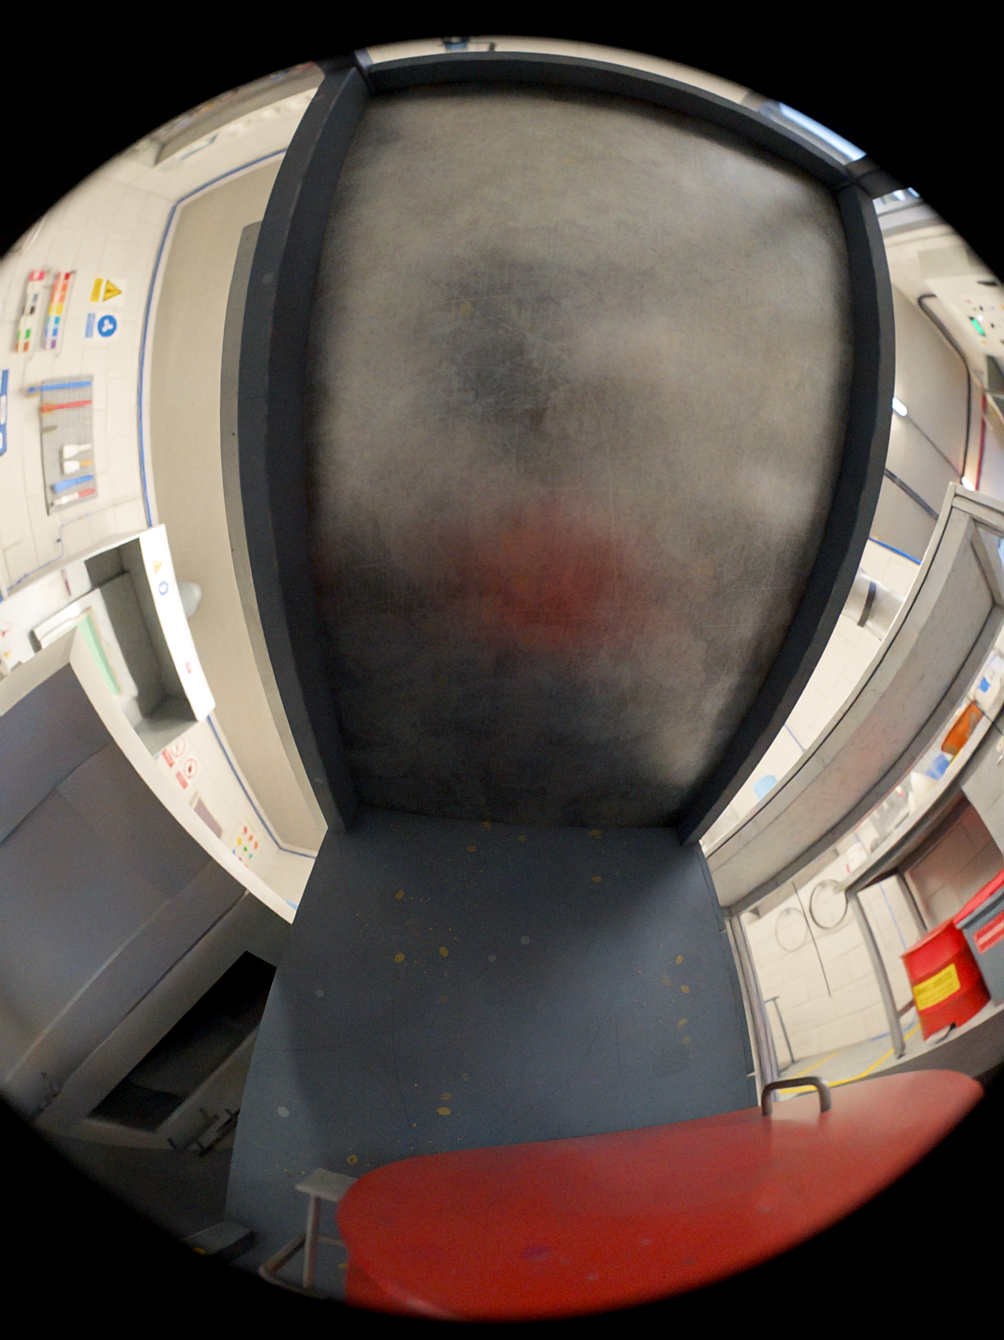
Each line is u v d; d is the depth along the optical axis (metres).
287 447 0.224
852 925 1.040
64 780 0.172
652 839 0.499
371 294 0.171
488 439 0.247
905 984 0.500
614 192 0.095
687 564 0.292
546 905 0.409
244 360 0.156
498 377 0.217
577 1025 0.276
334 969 0.307
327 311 0.177
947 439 0.754
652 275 0.148
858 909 0.771
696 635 0.331
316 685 0.355
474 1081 0.218
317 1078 0.191
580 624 0.334
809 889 1.484
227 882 0.352
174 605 1.498
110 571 1.298
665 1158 0.060
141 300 0.600
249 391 0.171
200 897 0.313
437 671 0.373
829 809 0.542
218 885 0.339
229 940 0.347
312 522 0.288
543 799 0.482
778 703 0.327
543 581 0.313
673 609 0.318
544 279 0.164
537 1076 0.225
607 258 0.144
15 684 0.167
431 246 0.145
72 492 0.867
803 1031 0.946
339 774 0.434
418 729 0.420
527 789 0.471
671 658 0.348
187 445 1.363
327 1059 0.214
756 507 0.252
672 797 0.474
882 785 0.483
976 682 0.505
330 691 0.392
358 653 0.365
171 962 0.257
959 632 0.281
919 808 0.619
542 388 0.221
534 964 0.342
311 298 0.164
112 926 0.198
